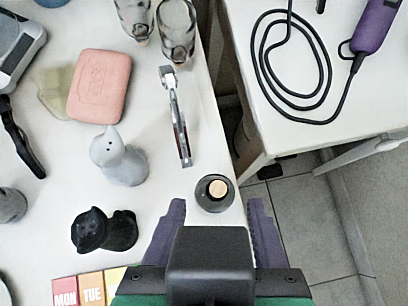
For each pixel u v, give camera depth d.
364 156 0.895
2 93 0.383
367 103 0.437
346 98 0.437
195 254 0.121
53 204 0.366
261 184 1.214
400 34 0.465
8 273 0.346
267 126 0.422
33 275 0.347
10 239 0.354
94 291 0.323
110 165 0.277
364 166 0.988
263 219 0.216
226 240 0.131
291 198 1.207
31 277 0.346
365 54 0.434
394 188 0.871
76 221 0.264
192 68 0.415
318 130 0.424
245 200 1.196
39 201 0.366
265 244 0.186
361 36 0.428
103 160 0.267
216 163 0.386
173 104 0.313
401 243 0.892
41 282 0.346
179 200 0.250
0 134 0.382
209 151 0.389
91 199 0.369
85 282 0.324
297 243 1.168
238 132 1.103
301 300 0.127
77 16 0.425
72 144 0.383
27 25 0.387
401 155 0.817
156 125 0.394
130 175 0.339
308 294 0.131
